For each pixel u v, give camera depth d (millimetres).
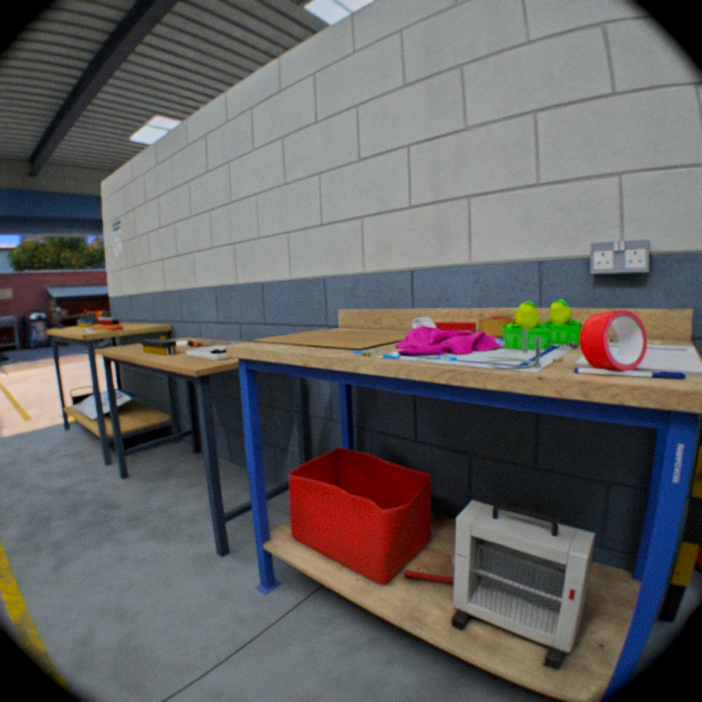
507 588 853
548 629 808
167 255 2667
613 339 985
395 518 1081
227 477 2256
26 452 2645
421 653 1046
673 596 972
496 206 1216
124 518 1816
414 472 1301
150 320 2978
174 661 1025
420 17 1275
